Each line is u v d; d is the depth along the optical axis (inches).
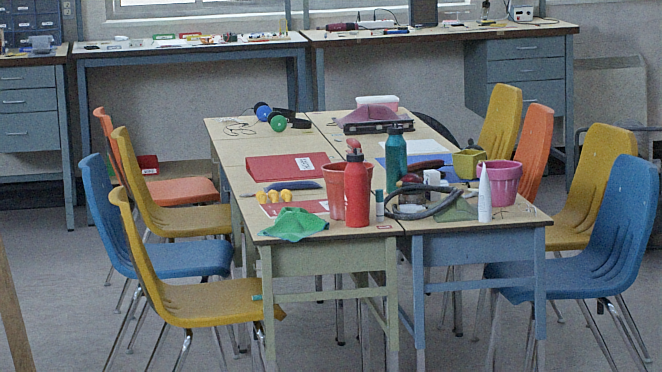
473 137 345.96
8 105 305.62
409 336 232.70
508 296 189.60
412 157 224.40
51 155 334.21
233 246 227.05
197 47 310.43
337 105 340.50
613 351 222.05
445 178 208.06
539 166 233.65
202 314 185.83
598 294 188.33
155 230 228.04
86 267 282.19
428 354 223.73
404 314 192.16
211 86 336.02
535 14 342.61
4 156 332.92
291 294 180.20
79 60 308.98
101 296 262.01
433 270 270.46
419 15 330.86
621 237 196.85
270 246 178.55
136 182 238.21
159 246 219.63
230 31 334.35
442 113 343.99
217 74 335.71
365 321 204.35
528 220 182.17
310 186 204.25
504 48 320.82
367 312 204.16
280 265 180.31
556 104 324.54
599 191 221.67
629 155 198.45
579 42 345.12
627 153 214.39
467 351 224.45
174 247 219.02
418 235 180.66
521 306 246.33
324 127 254.81
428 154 226.93
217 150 237.19
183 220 238.39
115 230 215.35
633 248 191.17
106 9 335.05
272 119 251.14
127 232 179.60
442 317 235.16
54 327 244.84
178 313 187.26
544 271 183.54
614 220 199.71
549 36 321.62
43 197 335.08
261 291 193.45
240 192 204.85
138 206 227.30
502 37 318.36
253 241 177.76
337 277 227.32
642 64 343.99
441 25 333.09
